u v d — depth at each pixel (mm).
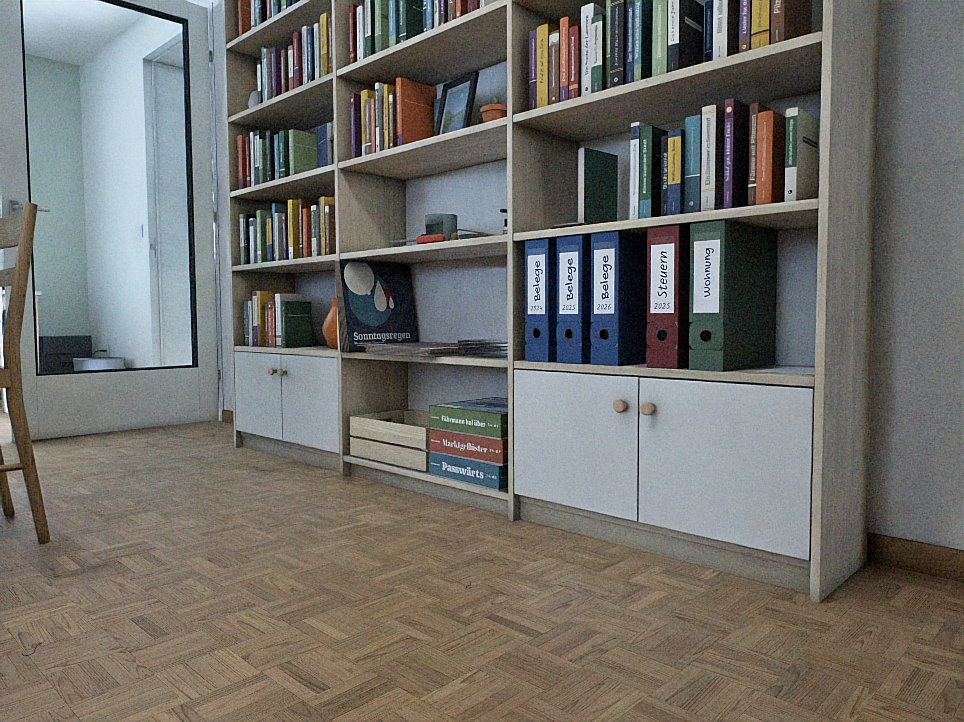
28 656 1151
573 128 1893
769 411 1396
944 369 1464
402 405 2629
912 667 1100
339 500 2124
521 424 1856
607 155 1859
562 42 1743
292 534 1793
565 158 2001
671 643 1185
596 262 1675
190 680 1072
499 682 1062
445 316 2485
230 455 2831
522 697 1019
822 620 1271
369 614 1307
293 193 2857
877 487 1563
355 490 2246
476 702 1007
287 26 2675
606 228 1646
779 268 1667
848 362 1423
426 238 2092
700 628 1241
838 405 1387
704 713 976
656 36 1566
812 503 1346
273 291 2899
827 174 1300
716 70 1451
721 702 1003
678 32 1531
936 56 1449
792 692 1029
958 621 1264
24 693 1037
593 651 1158
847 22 1342
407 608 1333
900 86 1496
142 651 1167
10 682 1069
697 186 1522
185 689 1046
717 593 1397
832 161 1309
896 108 1503
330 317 2589
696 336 1505
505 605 1345
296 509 2027
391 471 2256
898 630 1229
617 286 1637
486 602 1359
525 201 1881
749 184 1445
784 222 1511
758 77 1495
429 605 1347
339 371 2429
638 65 1600
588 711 982
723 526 1475
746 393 1427
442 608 1332
